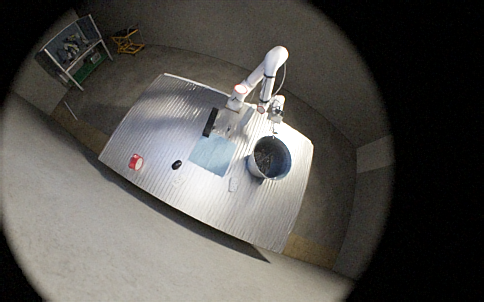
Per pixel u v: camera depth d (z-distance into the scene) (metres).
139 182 1.002
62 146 0.918
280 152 0.884
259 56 1.974
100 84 2.400
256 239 0.896
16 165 0.226
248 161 0.964
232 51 2.168
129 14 1.817
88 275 0.170
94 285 0.157
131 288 0.208
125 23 2.113
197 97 1.176
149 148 1.065
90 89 2.383
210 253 0.678
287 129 1.105
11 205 0.126
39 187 0.275
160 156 1.058
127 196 0.937
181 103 1.160
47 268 0.109
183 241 0.683
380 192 1.038
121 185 1.147
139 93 2.269
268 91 0.747
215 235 1.206
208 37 2.062
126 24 2.146
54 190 0.339
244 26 1.524
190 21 1.803
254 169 0.867
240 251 0.980
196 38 2.187
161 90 1.215
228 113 1.148
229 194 0.979
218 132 1.104
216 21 1.638
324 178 1.873
